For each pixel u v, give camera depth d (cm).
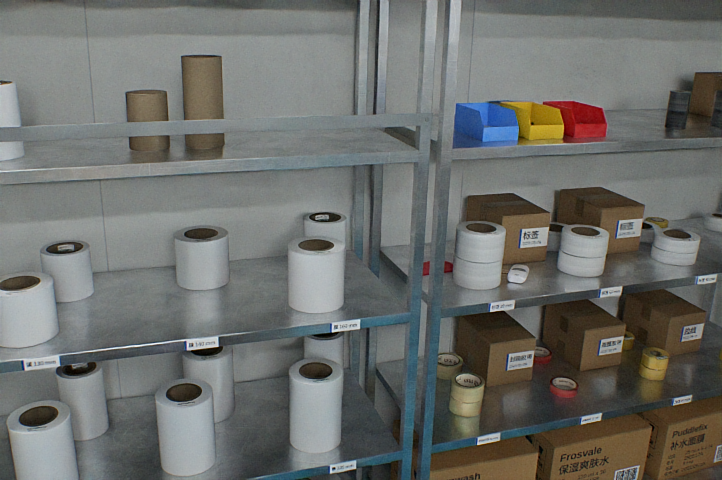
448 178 177.8
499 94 234.7
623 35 242.8
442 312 190.0
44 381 215.7
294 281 183.8
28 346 162.7
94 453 195.2
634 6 240.6
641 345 265.3
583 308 257.2
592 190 247.4
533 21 230.3
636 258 229.8
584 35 237.9
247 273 209.3
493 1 223.7
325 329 180.1
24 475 173.8
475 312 193.5
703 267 223.4
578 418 219.0
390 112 224.4
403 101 224.6
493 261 199.9
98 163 151.9
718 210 282.6
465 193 242.4
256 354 236.2
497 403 225.2
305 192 223.7
